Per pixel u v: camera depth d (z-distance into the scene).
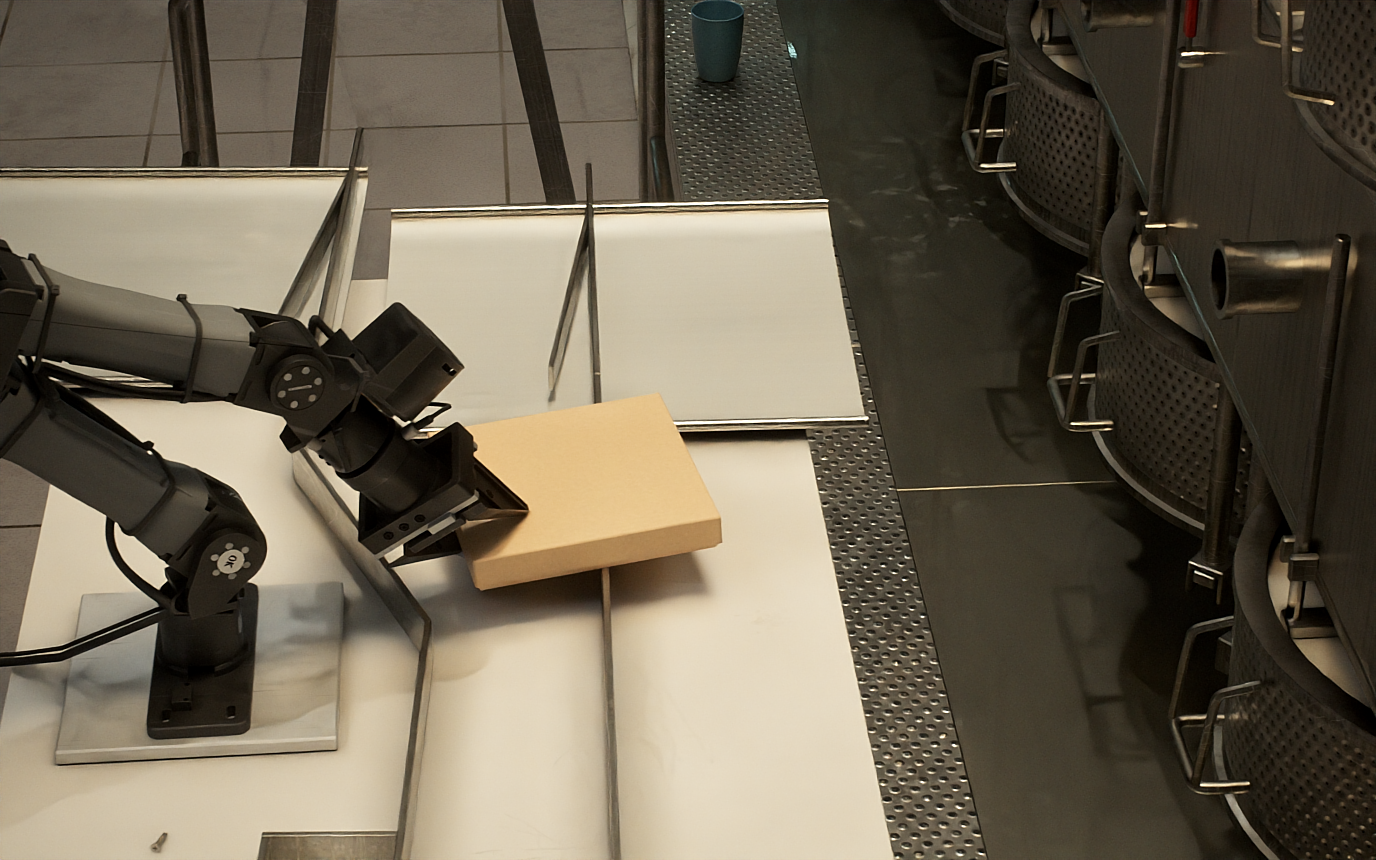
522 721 2.232
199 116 3.741
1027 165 4.081
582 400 2.626
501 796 2.155
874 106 5.024
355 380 2.167
